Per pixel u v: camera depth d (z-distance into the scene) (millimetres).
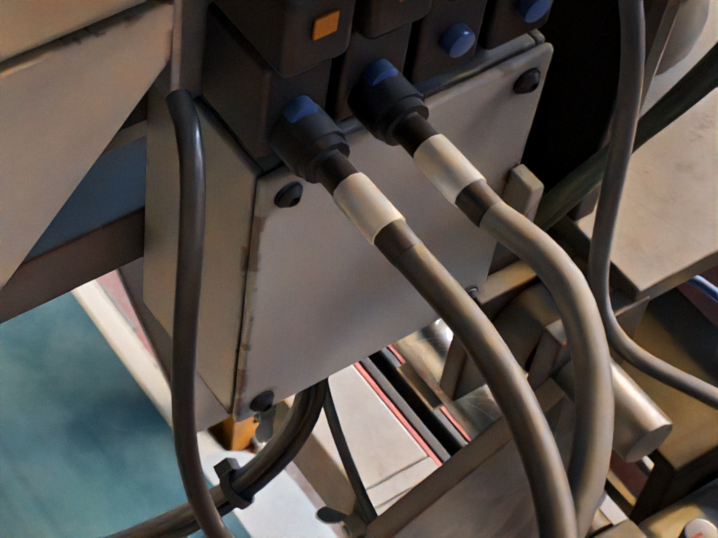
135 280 747
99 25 371
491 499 563
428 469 806
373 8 396
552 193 509
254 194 436
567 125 524
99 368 1802
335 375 836
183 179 402
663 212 546
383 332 523
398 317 521
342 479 806
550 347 528
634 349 536
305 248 461
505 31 445
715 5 600
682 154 560
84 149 396
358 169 446
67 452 1742
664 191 551
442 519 551
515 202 495
